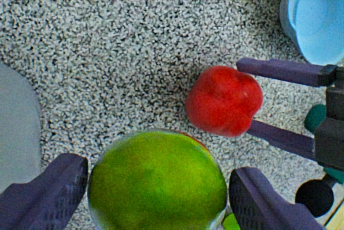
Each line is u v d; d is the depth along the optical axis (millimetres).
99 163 91
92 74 283
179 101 327
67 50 270
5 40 244
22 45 252
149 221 72
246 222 75
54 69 267
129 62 297
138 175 79
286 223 59
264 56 369
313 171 459
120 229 73
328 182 322
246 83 283
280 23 374
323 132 193
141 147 89
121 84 296
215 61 340
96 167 91
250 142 381
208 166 91
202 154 95
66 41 269
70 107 276
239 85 280
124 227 72
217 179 90
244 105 273
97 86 286
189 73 327
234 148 370
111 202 76
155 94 313
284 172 424
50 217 59
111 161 87
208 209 80
